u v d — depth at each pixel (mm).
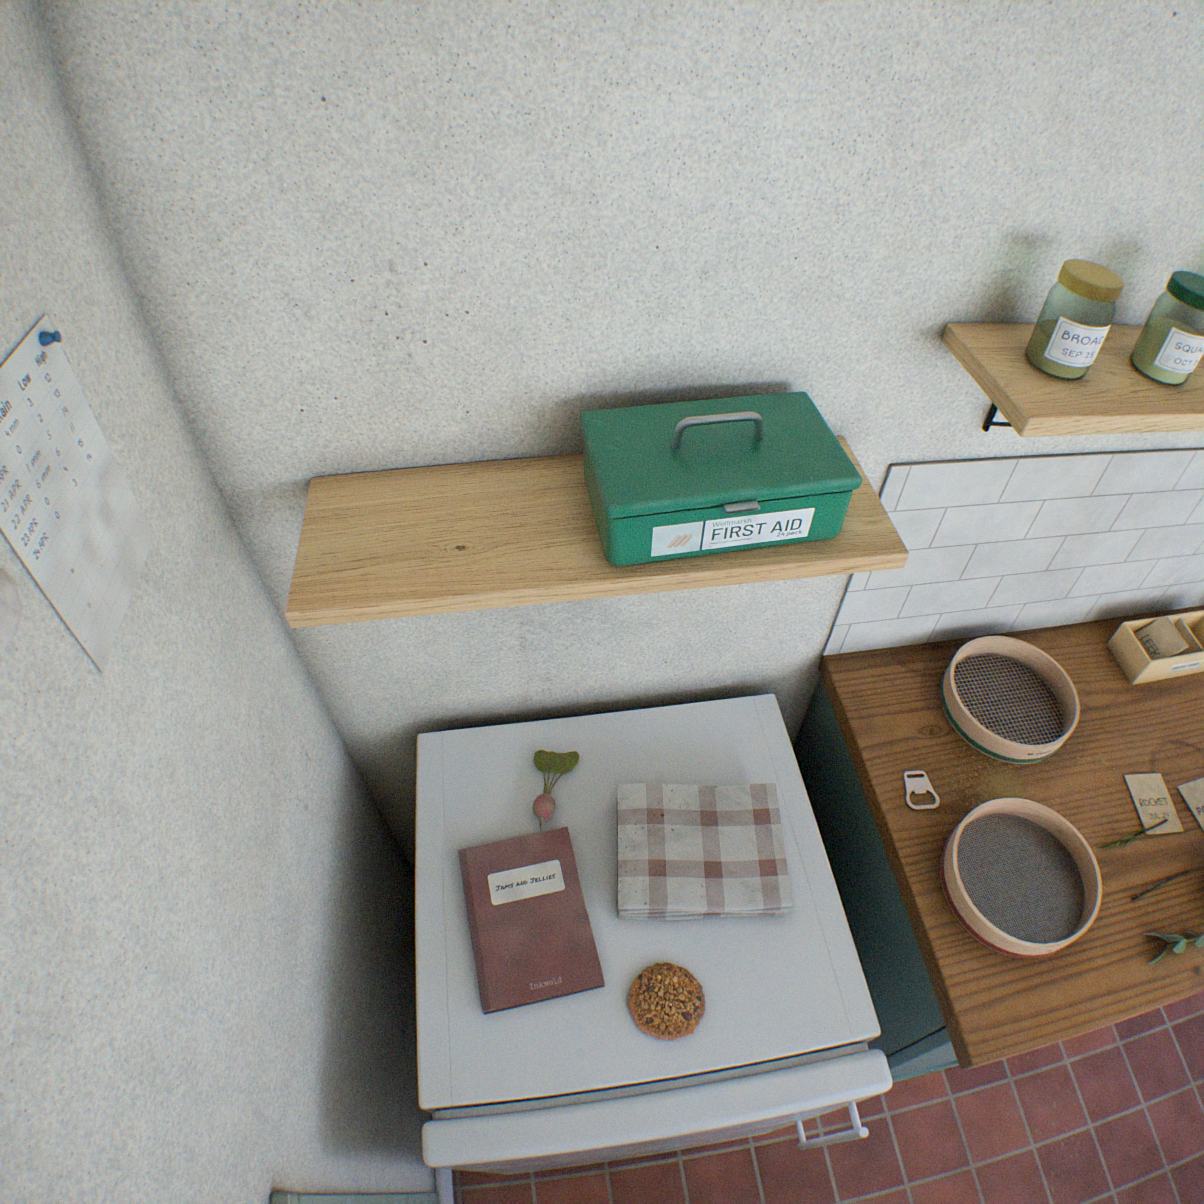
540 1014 846
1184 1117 1387
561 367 713
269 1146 634
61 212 463
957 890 867
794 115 563
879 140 585
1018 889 892
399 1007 1254
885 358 757
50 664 439
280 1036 721
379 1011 1121
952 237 661
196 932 587
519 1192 1343
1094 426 639
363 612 652
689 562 690
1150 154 609
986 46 530
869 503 751
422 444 755
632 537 655
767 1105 785
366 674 1024
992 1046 775
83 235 495
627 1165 1384
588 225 612
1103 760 1026
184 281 585
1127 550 1067
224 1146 548
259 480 754
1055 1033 781
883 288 695
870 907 1064
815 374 761
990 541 1000
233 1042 613
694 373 740
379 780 1248
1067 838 922
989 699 1098
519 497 744
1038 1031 784
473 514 726
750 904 893
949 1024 816
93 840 461
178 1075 507
